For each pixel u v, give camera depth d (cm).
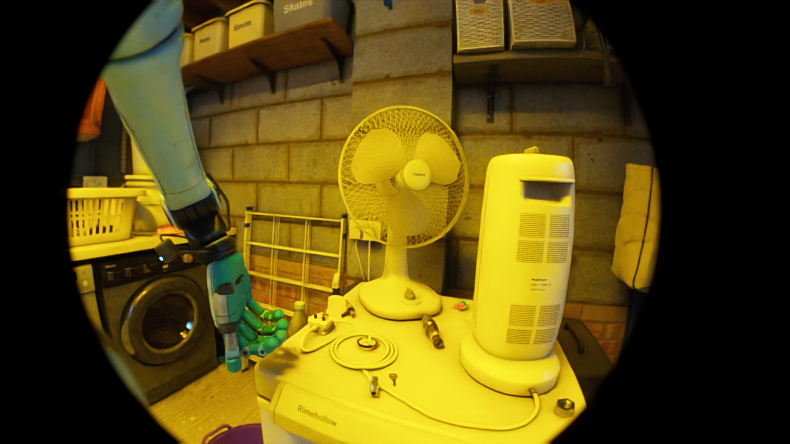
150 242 112.7
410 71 105.0
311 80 135.6
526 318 38.4
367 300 69.2
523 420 32.3
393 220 64.7
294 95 140.2
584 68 77.3
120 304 101.9
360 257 118.4
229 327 36.8
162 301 161.8
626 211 68.1
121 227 105.8
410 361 48.1
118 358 7.3
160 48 15.6
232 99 159.0
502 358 40.7
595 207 90.3
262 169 151.5
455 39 106.5
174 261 127.1
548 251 37.5
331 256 136.4
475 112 105.9
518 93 98.9
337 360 46.6
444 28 98.5
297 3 106.8
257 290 158.4
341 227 127.6
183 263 132.0
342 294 99.0
